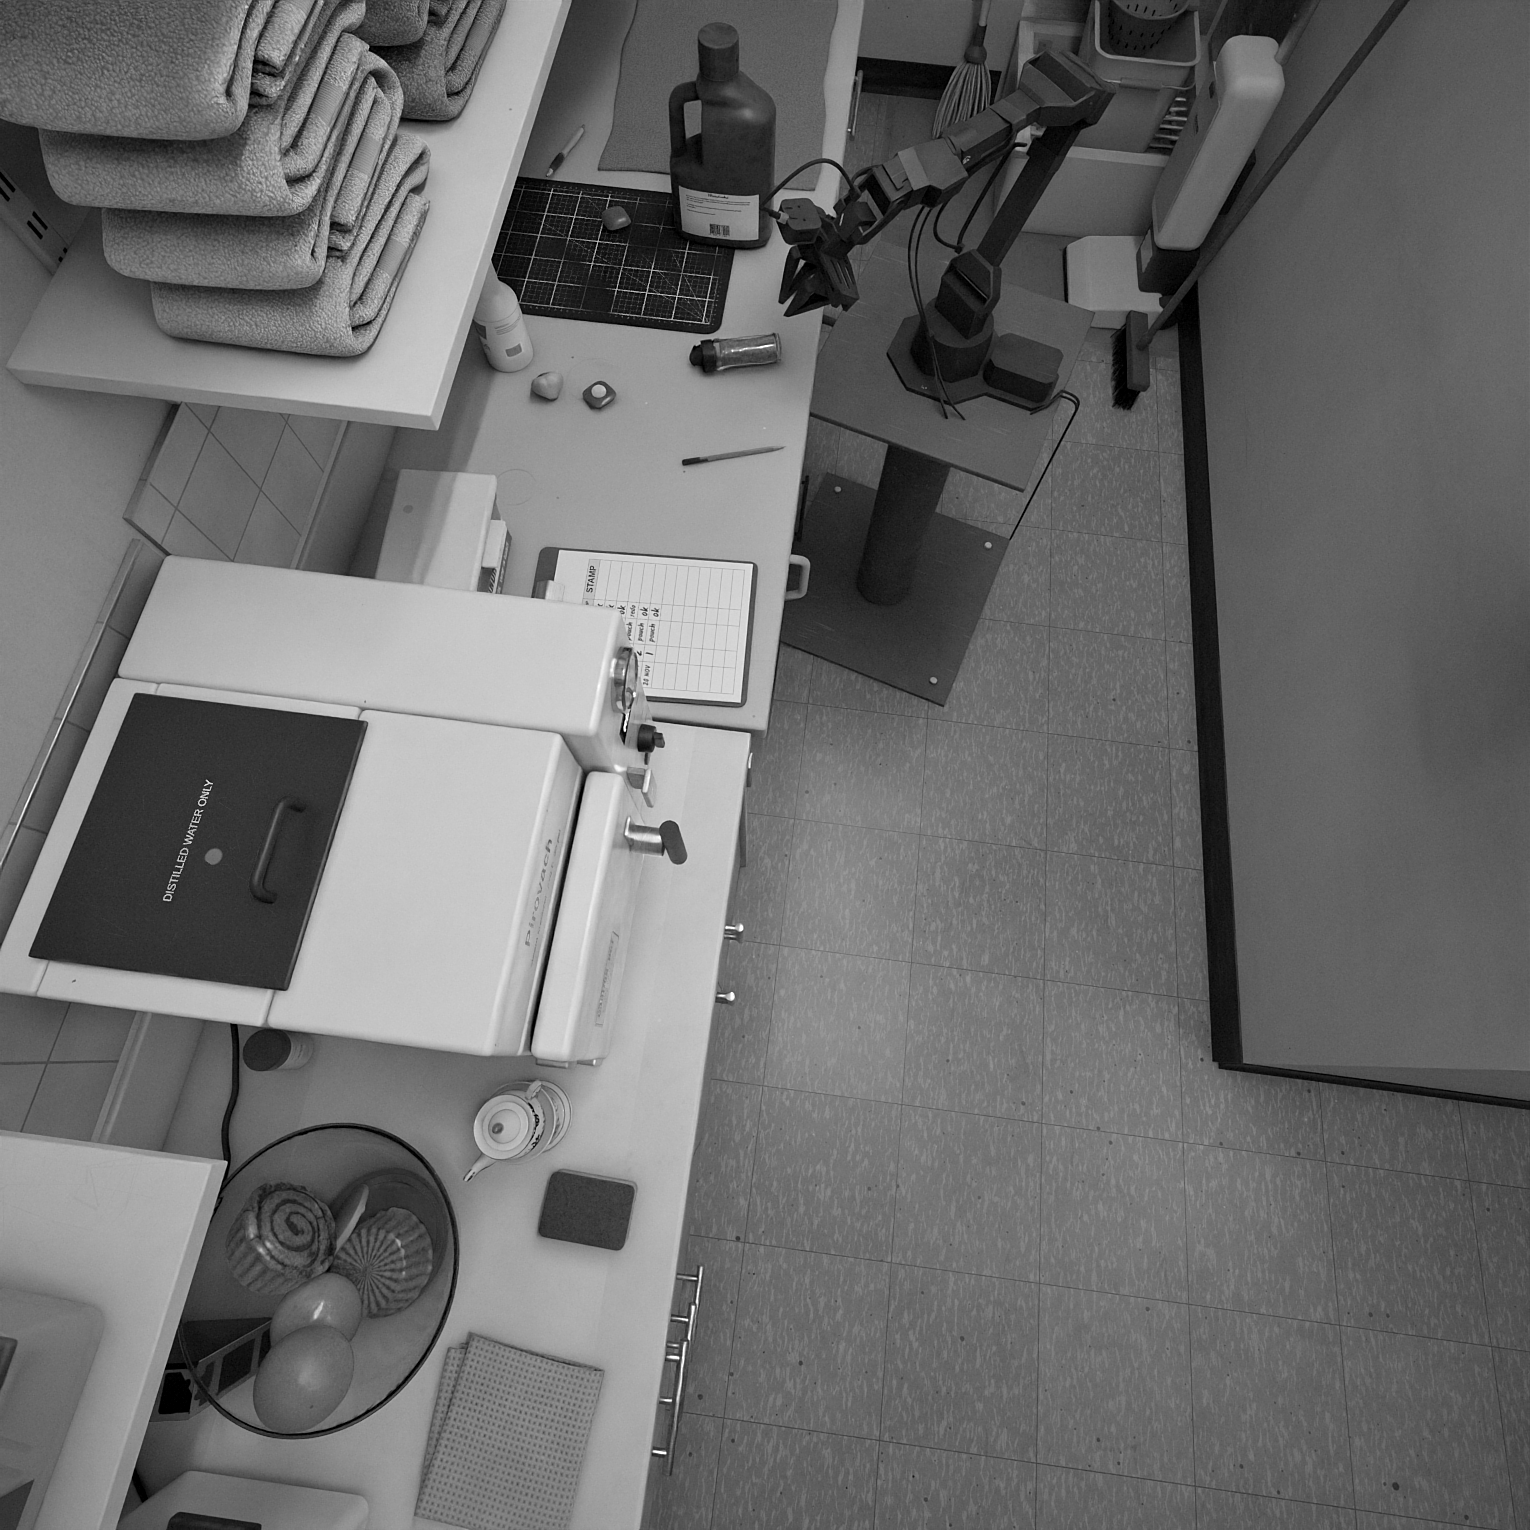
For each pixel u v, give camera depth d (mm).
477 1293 911
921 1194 1760
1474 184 1414
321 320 637
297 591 805
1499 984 1177
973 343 1405
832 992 1891
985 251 1320
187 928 693
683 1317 1157
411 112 743
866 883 1973
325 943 698
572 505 1231
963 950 1926
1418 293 1518
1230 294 2255
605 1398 882
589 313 1346
